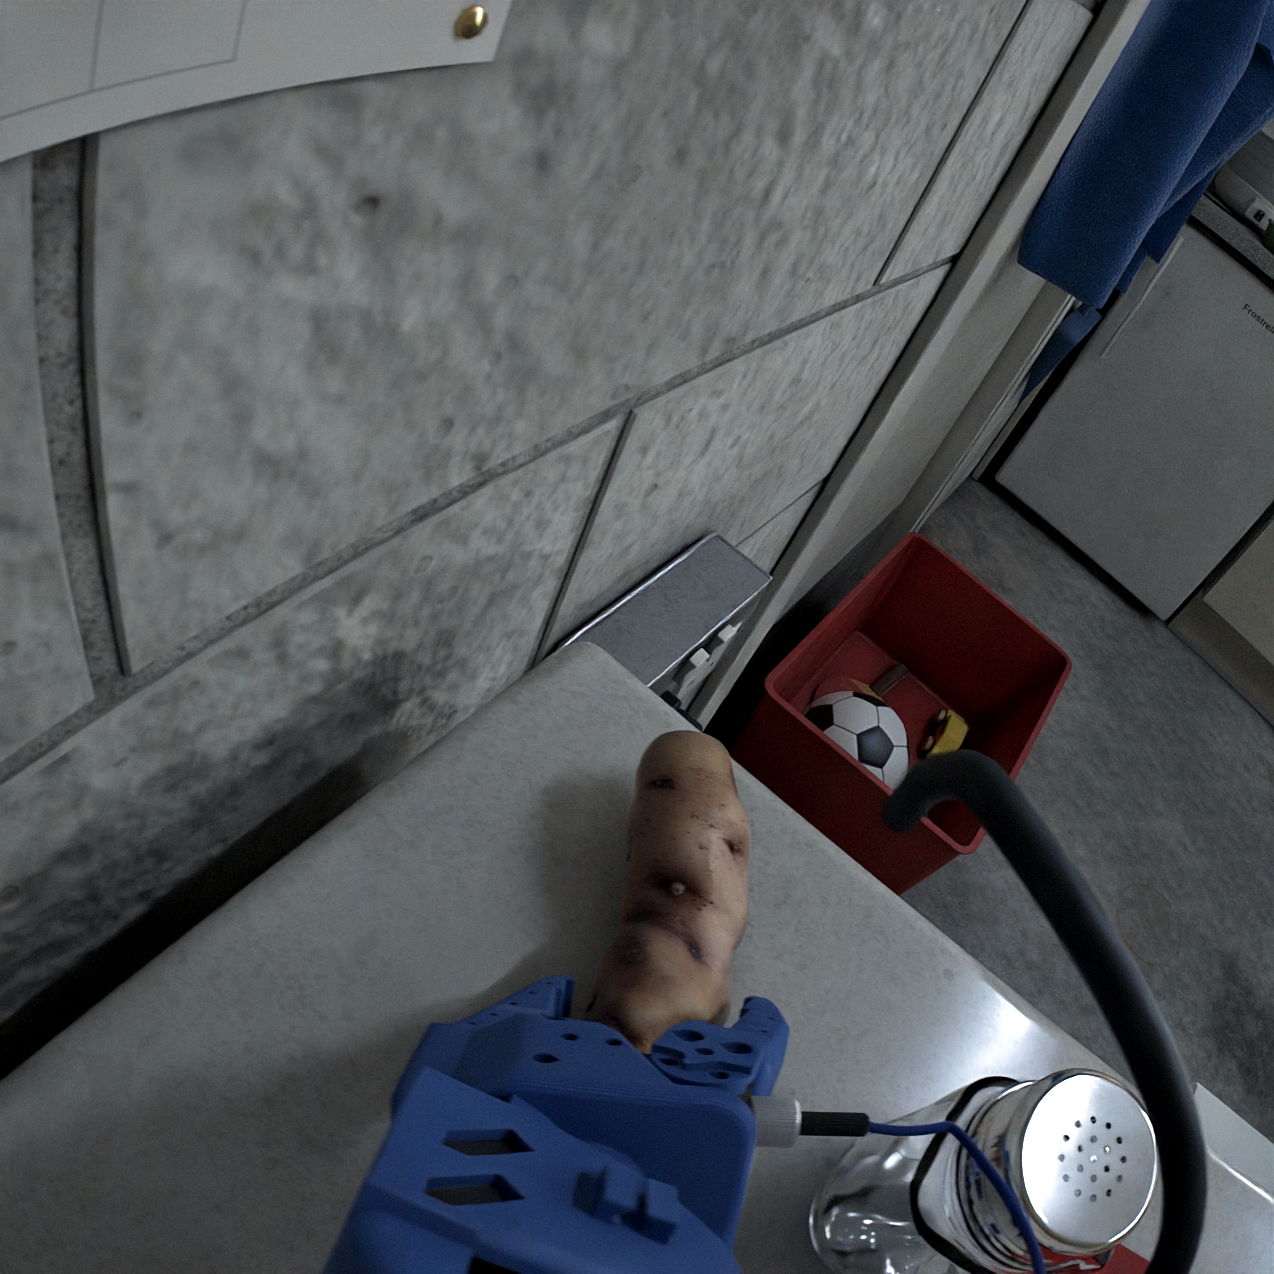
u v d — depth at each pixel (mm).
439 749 302
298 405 206
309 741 329
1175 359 1758
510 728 315
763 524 721
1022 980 1338
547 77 189
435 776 293
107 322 141
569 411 325
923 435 1324
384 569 294
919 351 677
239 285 164
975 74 393
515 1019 173
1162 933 1493
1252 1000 1457
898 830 103
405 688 372
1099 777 1696
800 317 450
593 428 358
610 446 384
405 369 231
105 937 281
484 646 413
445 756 300
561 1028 168
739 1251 224
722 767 283
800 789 1281
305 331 190
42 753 202
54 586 171
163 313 152
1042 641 1502
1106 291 887
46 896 233
